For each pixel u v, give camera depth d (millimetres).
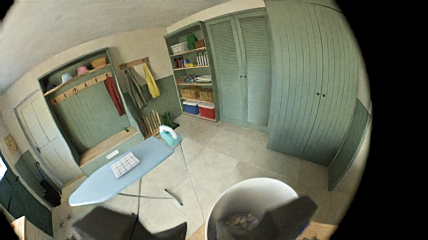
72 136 1715
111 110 2179
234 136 2099
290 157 1216
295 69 838
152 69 2599
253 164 1435
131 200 1382
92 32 1316
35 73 1007
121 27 1652
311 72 673
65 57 1366
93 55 1639
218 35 1733
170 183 1566
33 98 1119
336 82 392
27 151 989
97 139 2071
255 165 1406
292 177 949
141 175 756
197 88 2860
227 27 1534
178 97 3271
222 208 270
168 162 1957
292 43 722
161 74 2780
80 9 627
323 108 653
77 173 1906
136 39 2175
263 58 1381
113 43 1898
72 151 1564
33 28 323
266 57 1331
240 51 1605
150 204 1300
